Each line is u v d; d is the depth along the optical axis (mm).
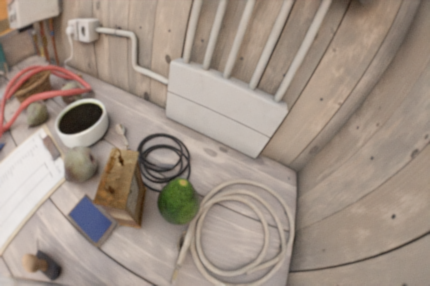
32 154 223
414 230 64
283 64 280
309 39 207
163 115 442
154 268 196
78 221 190
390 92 164
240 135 381
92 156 252
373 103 209
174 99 382
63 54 483
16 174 175
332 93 270
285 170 423
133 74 430
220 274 209
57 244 152
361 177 193
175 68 324
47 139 258
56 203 197
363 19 151
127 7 287
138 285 168
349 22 169
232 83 310
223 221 286
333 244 183
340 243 170
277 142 407
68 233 175
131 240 215
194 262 221
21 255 95
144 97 477
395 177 123
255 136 366
